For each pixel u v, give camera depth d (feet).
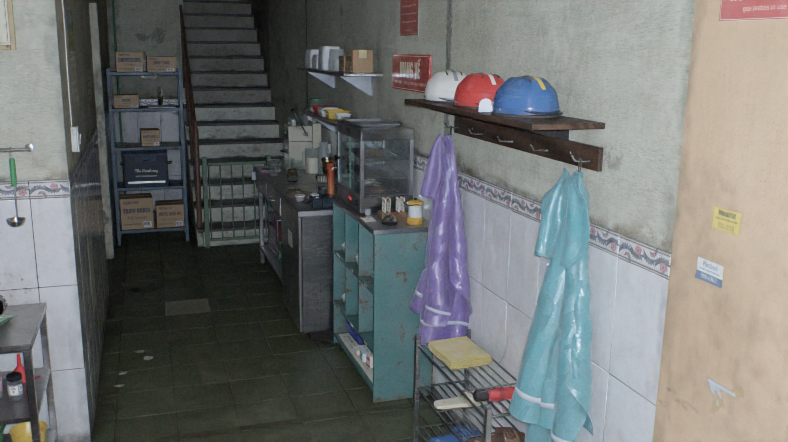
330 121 16.730
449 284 11.686
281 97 26.436
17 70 10.076
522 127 7.836
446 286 11.593
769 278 5.927
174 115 27.768
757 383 6.105
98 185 16.889
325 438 11.867
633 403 7.751
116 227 24.496
